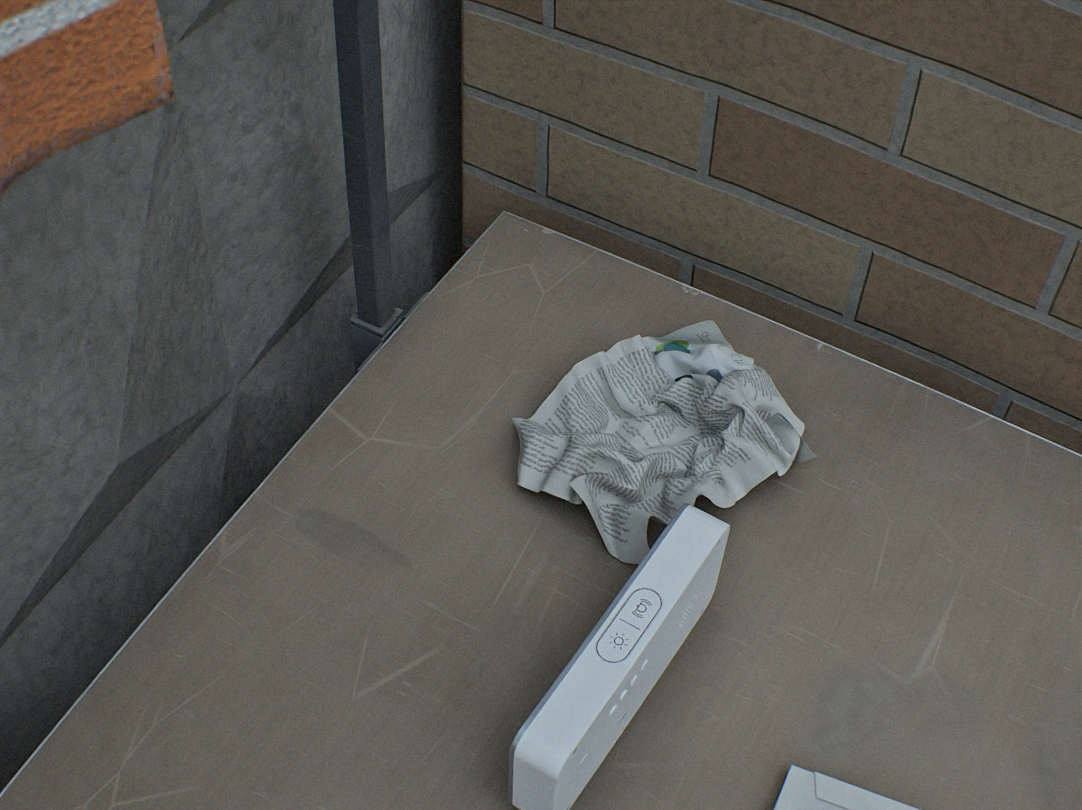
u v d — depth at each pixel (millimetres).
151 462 889
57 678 878
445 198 1170
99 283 753
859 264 928
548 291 974
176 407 881
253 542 819
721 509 851
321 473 856
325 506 839
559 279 982
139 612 944
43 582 822
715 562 758
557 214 1049
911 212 874
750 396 865
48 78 315
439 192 1151
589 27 908
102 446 794
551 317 956
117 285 768
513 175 1045
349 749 729
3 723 851
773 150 900
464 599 799
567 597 803
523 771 661
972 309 901
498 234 1012
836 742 744
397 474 859
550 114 982
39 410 737
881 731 749
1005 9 737
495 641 781
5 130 313
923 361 956
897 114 828
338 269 1032
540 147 1010
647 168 970
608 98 943
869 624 797
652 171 969
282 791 710
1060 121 767
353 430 881
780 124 882
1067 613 805
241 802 703
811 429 898
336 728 738
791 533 840
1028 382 916
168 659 760
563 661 774
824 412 908
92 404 776
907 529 845
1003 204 830
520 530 834
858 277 936
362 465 862
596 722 665
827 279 953
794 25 823
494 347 935
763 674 772
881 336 962
